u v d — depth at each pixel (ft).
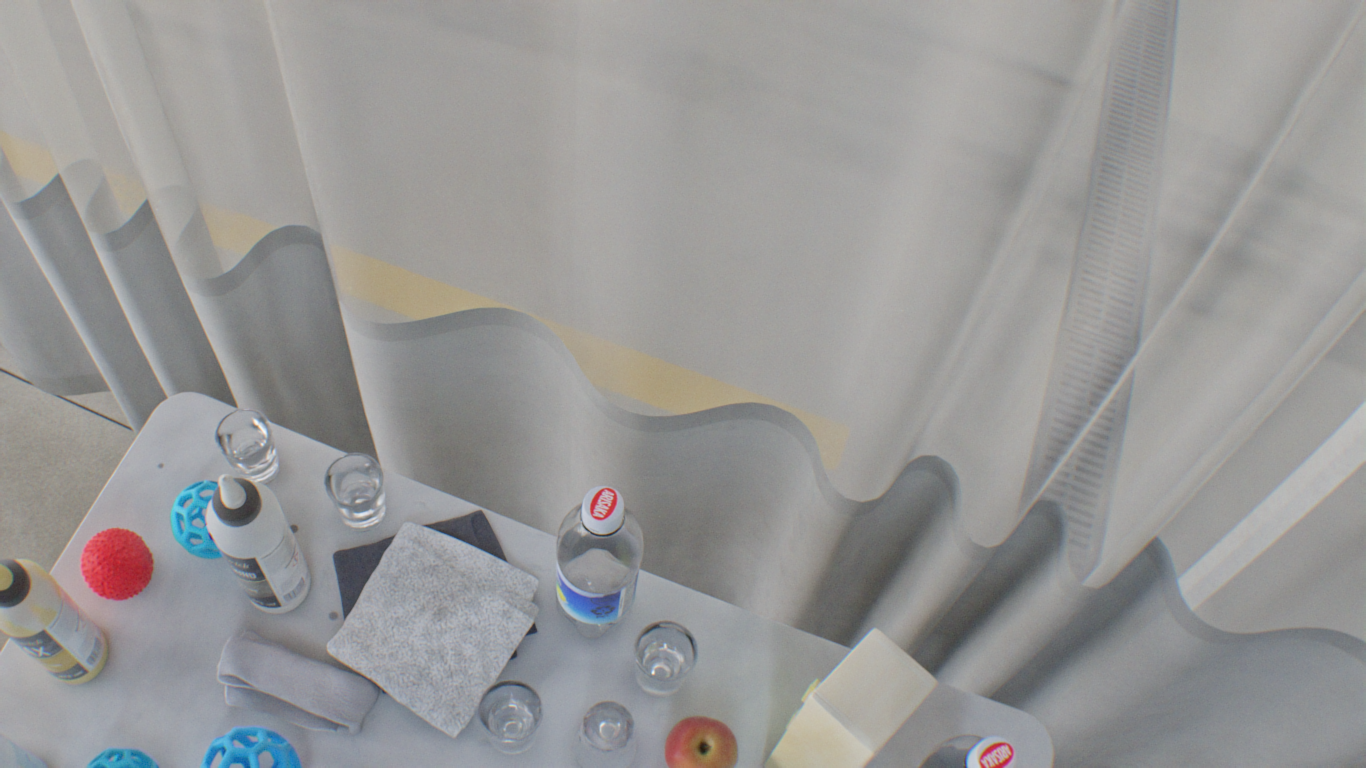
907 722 3.424
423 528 3.746
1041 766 3.326
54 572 3.744
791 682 3.508
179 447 3.984
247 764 3.380
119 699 3.516
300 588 3.605
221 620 3.653
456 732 3.410
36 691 3.527
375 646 3.502
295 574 3.524
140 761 3.344
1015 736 3.381
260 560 3.313
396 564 3.656
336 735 3.455
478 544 3.752
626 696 3.502
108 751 3.231
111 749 3.242
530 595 3.641
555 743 3.431
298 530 3.814
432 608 3.579
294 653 3.547
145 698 3.518
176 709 3.500
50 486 6.627
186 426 4.026
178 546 3.790
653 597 3.668
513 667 3.560
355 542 3.789
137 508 3.864
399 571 3.645
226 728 3.468
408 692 3.431
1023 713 3.418
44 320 6.062
